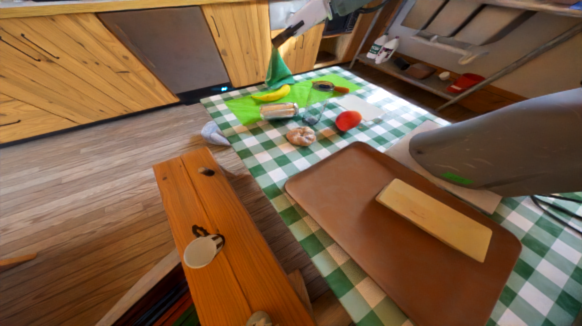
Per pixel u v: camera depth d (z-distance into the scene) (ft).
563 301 0.753
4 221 2.892
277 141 1.347
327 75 2.077
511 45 3.921
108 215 2.991
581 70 3.411
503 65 4.194
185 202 1.859
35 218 2.934
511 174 0.872
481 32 3.509
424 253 0.853
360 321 0.699
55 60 2.824
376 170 1.173
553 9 2.668
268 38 4.238
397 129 1.468
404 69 5.459
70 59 2.898
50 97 3.266
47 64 2.824
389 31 5.791
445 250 0.864
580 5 2.745
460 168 0.996
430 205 0.967
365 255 0.842
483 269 0.810
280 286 1.411
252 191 3.343
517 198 1.071
